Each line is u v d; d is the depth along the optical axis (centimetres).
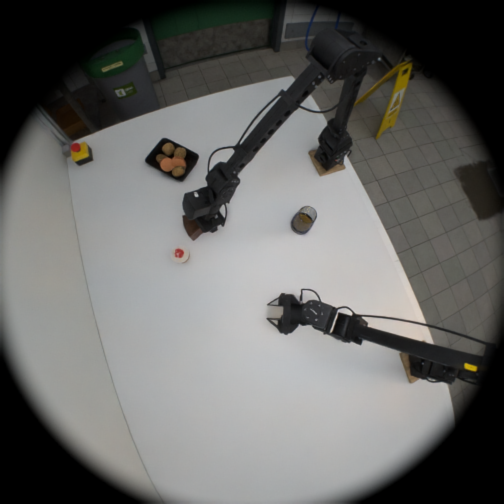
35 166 67.8
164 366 76.0
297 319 64.8
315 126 97.6
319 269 84.6
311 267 84.6
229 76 196.2
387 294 83.5
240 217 87.7
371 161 182.1
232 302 81.1
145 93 151.9
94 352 70.9
